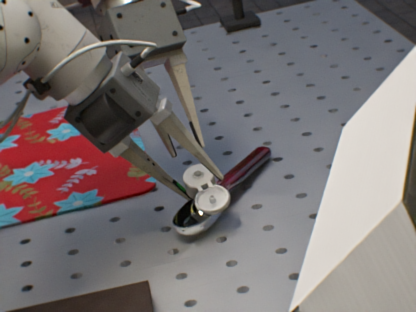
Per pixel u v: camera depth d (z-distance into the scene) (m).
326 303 0.478
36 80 0.949
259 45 1.540
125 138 1.027
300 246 0.965
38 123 1.387
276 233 0.997
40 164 1.253
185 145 1.019
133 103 0.971
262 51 1.512
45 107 1.454
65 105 1.446
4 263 1.039
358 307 0.461
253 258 0.960
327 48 1.473
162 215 1.076
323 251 0.518
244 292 0.921
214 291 0.919
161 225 1.055
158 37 1.052
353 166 0.586
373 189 0.509
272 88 1.363
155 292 0.935
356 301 0.462
